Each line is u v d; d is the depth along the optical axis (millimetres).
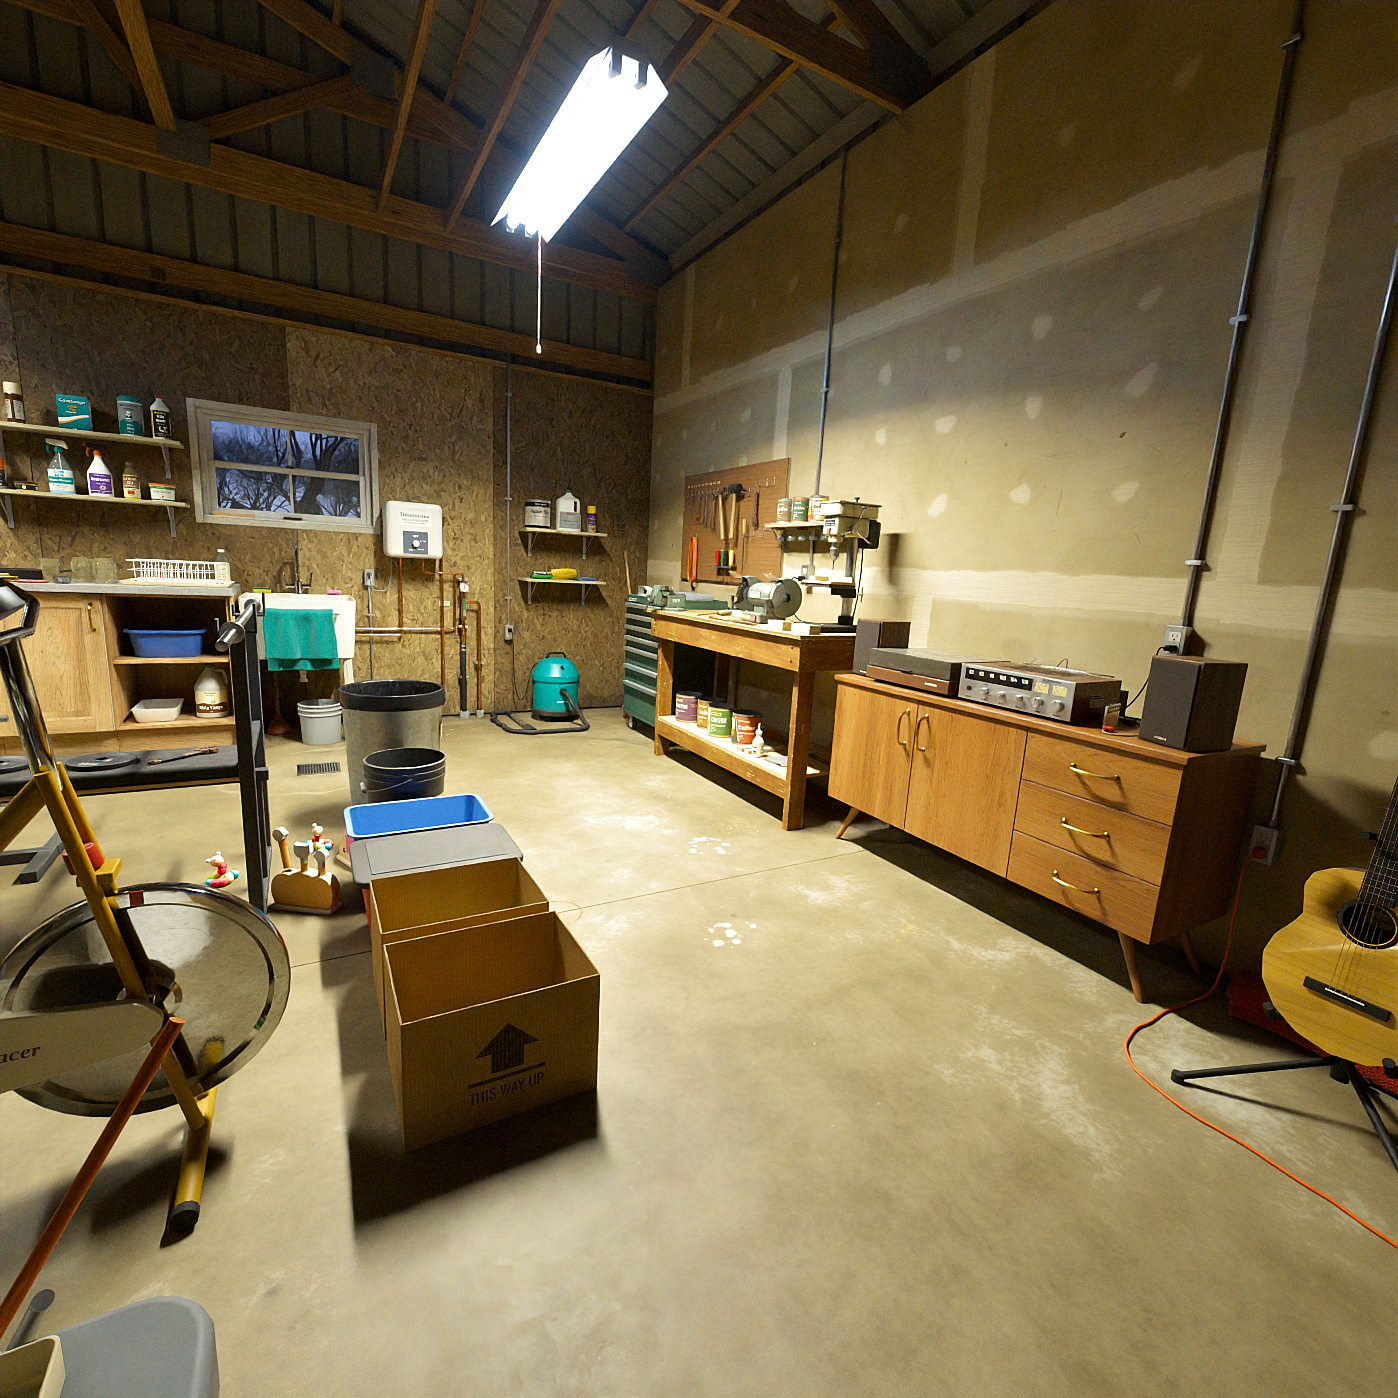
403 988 1592
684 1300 1103
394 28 4023
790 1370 1014
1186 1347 1075
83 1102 1261
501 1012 1389
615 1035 1716
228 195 3997
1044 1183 1357
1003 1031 1813
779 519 3810
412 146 4377
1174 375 2188
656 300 5241
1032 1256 1207
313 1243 1161
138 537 3975
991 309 2743
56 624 3436
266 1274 1108
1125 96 2273
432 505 4468
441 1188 1275
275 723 4282
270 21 3934
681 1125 1450
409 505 4395
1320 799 1922
